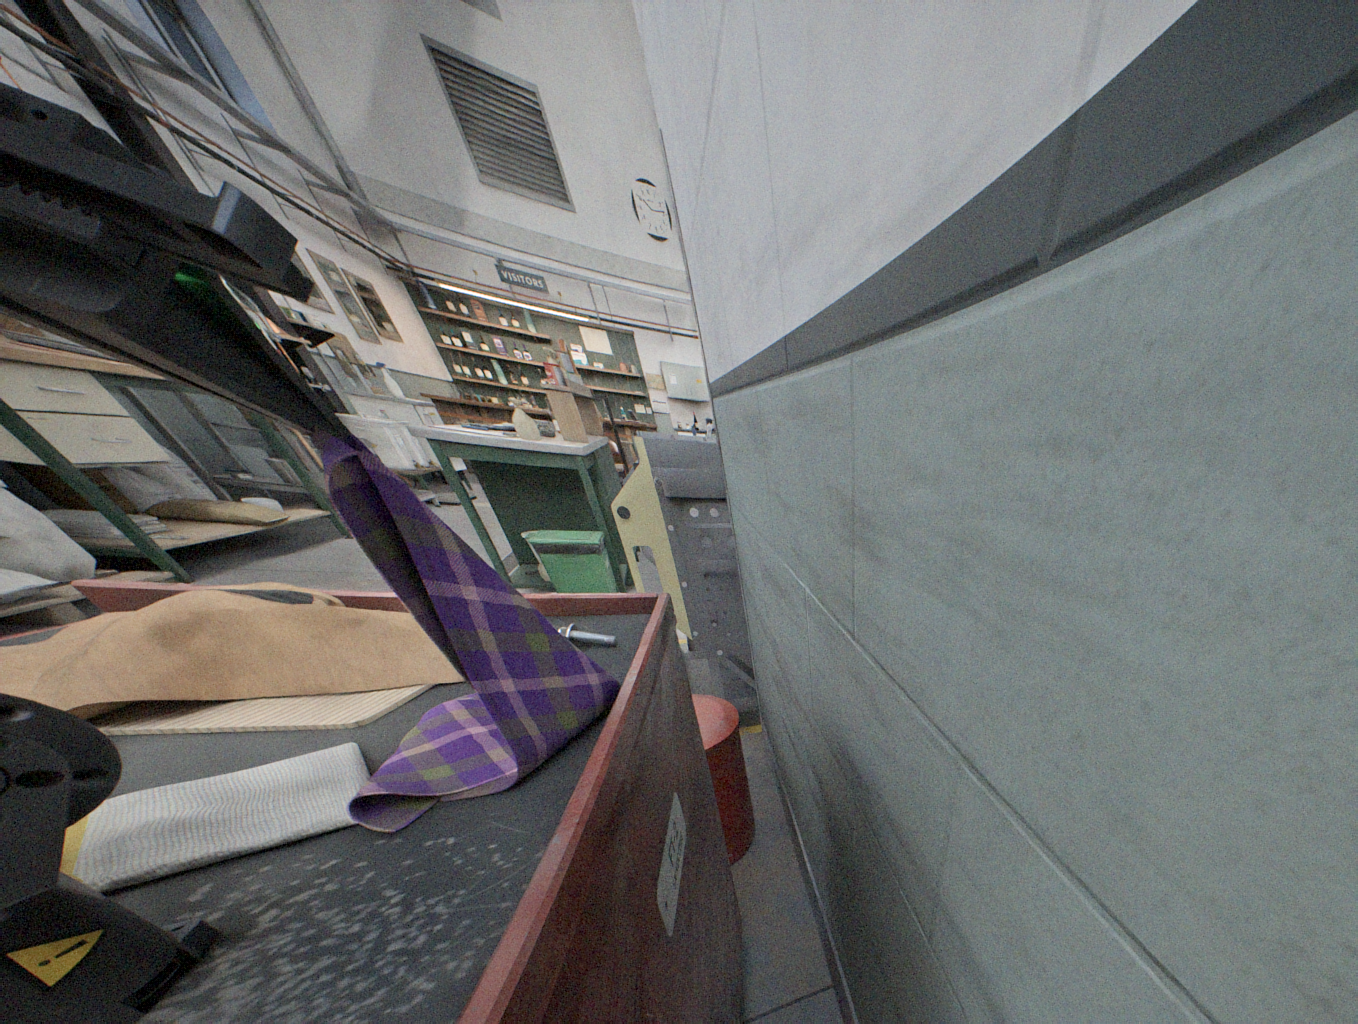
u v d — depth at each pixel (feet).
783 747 4.255
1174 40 0.470
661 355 32.641
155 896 0.872
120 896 0.876
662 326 32.067
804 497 1.869
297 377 0.859
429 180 27.488
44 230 0.657
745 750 6.029
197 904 0.856
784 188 1.441
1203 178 0.451
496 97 27.055
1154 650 0.533
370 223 26.817
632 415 28.714
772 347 1.900
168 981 0.759
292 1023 0.700
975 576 0.833
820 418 1.501
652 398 33.446
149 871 0.885
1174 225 0.472
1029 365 0.645
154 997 0.743
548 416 26.666
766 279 1.796
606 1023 0.946
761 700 5.564
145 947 0.725
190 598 1.289
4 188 0.637
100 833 0.942
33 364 9.122
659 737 1.591
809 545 1.937
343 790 1.036
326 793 1.028
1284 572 0.418
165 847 0.916
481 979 0.650
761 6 1.368
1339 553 0.388
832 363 1.320
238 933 0.811
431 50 26.260
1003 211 0.661
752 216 1.812
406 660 1.441
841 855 2.516
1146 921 0.619
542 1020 0.704
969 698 0.926
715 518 6.798
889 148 0.898
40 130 0.653
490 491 10.381
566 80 27.545
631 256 30.406
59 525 9.529
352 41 25.770
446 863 0.908
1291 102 0.402
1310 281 0.392
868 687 1.532
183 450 12.808
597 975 0.918
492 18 26.431
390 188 27.212
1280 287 0.407
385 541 0.978
